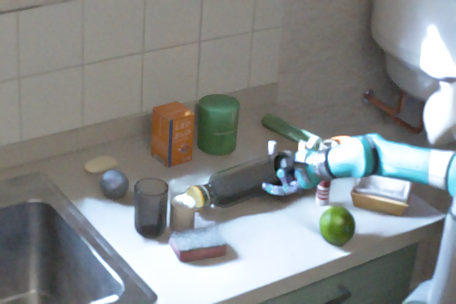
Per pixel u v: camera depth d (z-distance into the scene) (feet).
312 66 7.923
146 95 7.016
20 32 6.165
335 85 8.186
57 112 6.620
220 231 6.037
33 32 6.223
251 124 7.390
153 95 7.054
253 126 7.362
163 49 6.920
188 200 5.984
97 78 6.693
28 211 6.207
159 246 5.839
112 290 5.605
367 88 8.446
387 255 6.402
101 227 5.976
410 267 6.640
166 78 7.055
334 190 6.588
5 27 6.081
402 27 7.068
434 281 4.811
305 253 5.883
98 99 6.778
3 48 6.142
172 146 6.641
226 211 6.252
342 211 5.892
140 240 5.881
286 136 7.173
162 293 5.421
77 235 5.899
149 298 5.349
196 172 6.675
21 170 6.524
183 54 7.047
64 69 6.497
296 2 7.504
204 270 5.652
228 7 7.096
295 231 6.096
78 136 6.781
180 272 5.616
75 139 6.777
